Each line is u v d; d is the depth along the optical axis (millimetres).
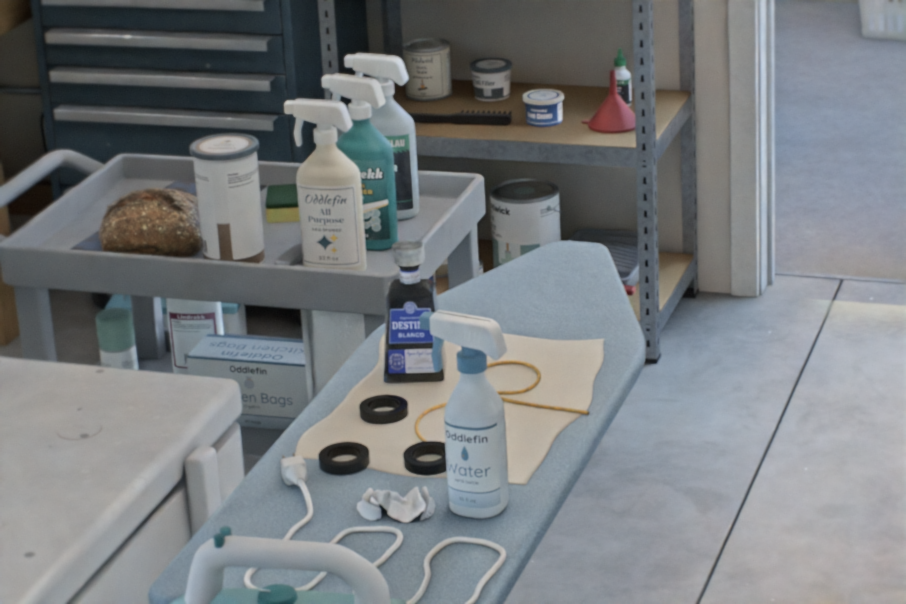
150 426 2973
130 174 3968
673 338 5277
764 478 4614
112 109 5268
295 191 3769
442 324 2578
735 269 5463
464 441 2600
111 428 2973
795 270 5618
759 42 5247
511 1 5394
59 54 5271
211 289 3489
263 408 3757
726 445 4759
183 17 5138
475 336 2567
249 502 2700
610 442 4800
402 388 2973
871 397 4935
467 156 5102
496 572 2519
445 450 2765
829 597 4167
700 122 5365
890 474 4600
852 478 4593
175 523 2931
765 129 5374
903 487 4546
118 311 3694
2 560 2655
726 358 5160
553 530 4459
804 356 5149
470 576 2514
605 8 5330
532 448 2794
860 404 4906
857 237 5800
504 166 5561
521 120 5182
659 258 5462
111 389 3086
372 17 5518
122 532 2785
